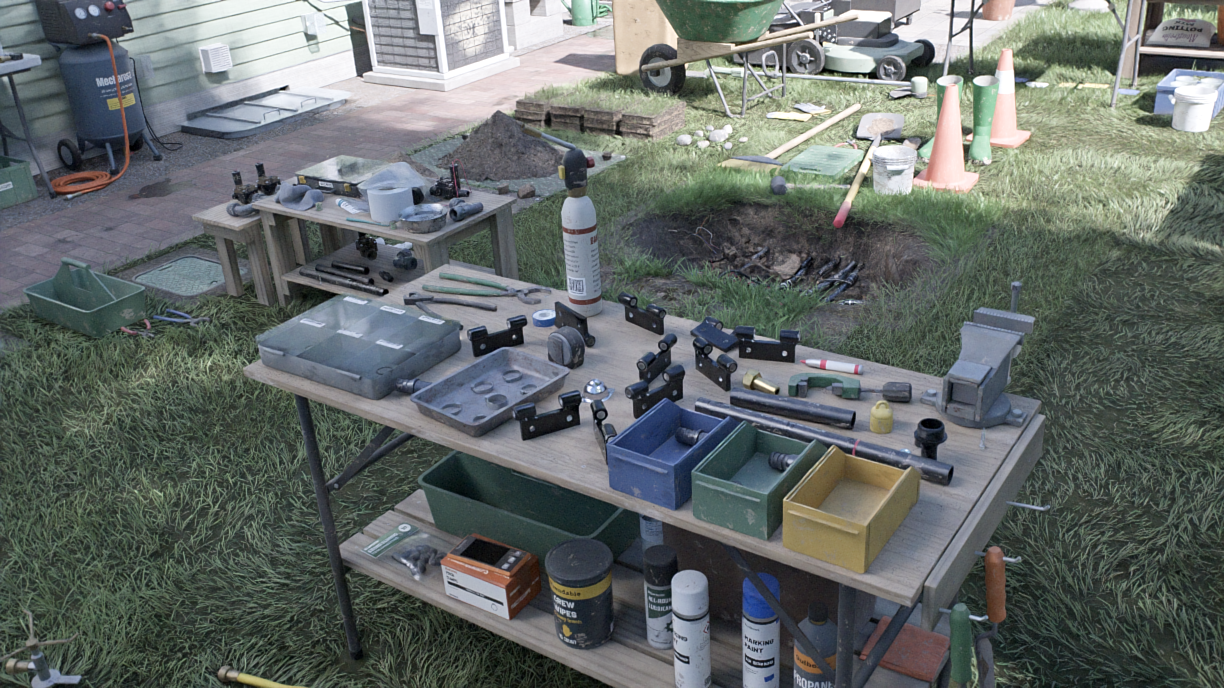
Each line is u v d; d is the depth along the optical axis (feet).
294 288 14.168
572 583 6.706
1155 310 12.684
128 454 10.938
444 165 19.291
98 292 14.027
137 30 21.570
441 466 8.247
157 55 22.051
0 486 10.810
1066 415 10.772
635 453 5.579
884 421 6.083
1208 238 14.458
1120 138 18.471
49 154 20.669
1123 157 17.587
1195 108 18.362
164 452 11.128
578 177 7.317
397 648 8.333
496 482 8.219
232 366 12.859
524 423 6.243
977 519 5.395
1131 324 12.409
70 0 19.078
